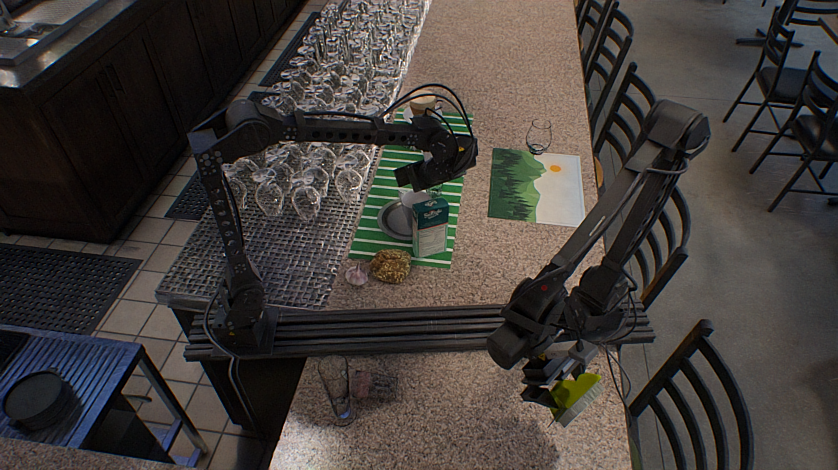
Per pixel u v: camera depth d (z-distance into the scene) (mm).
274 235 1738
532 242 1545
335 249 1677
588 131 1945
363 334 1290
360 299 1396
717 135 3819
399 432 1142
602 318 1243
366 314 1330
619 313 1240
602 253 1515
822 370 2476
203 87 3717
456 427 1150
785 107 3763
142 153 3123
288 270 1625
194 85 3602
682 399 1450
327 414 1171
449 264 1482
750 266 2932
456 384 1223
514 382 1227
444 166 1190
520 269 1471
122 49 2861
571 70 2267
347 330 1290
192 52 3535
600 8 3330
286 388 1886
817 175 3498
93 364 1611
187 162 3579
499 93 2132
